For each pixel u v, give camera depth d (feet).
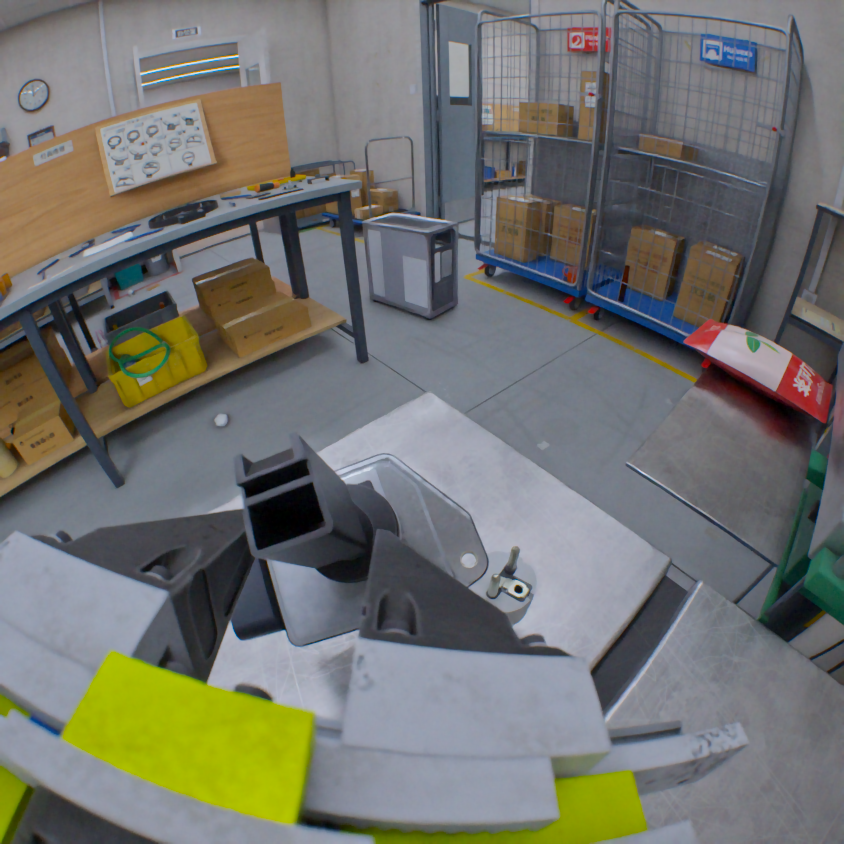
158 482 4.398
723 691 0.611
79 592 0.178
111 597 0.185
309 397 5.554
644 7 4.307
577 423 5.003
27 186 3.140
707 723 0.569
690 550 3.525
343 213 4.667
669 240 5.942
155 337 5.143
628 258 6.721
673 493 1.104
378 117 10.817
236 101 4.434
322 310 6.426
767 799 0.410
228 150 4.799
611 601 0.808
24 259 3.572
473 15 8.291
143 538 0.267
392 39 8.673
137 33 6.629
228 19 8.020
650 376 5.758
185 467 4.588
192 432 5.076
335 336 6.818
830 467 0.870
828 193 3.906
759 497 1.056
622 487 4.198
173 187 4.581
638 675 0.677
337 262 9.756
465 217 12.381
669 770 0.182
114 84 7.193
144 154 3.926
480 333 6.739
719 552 3.461
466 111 10.155
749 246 5.399
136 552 0.243
